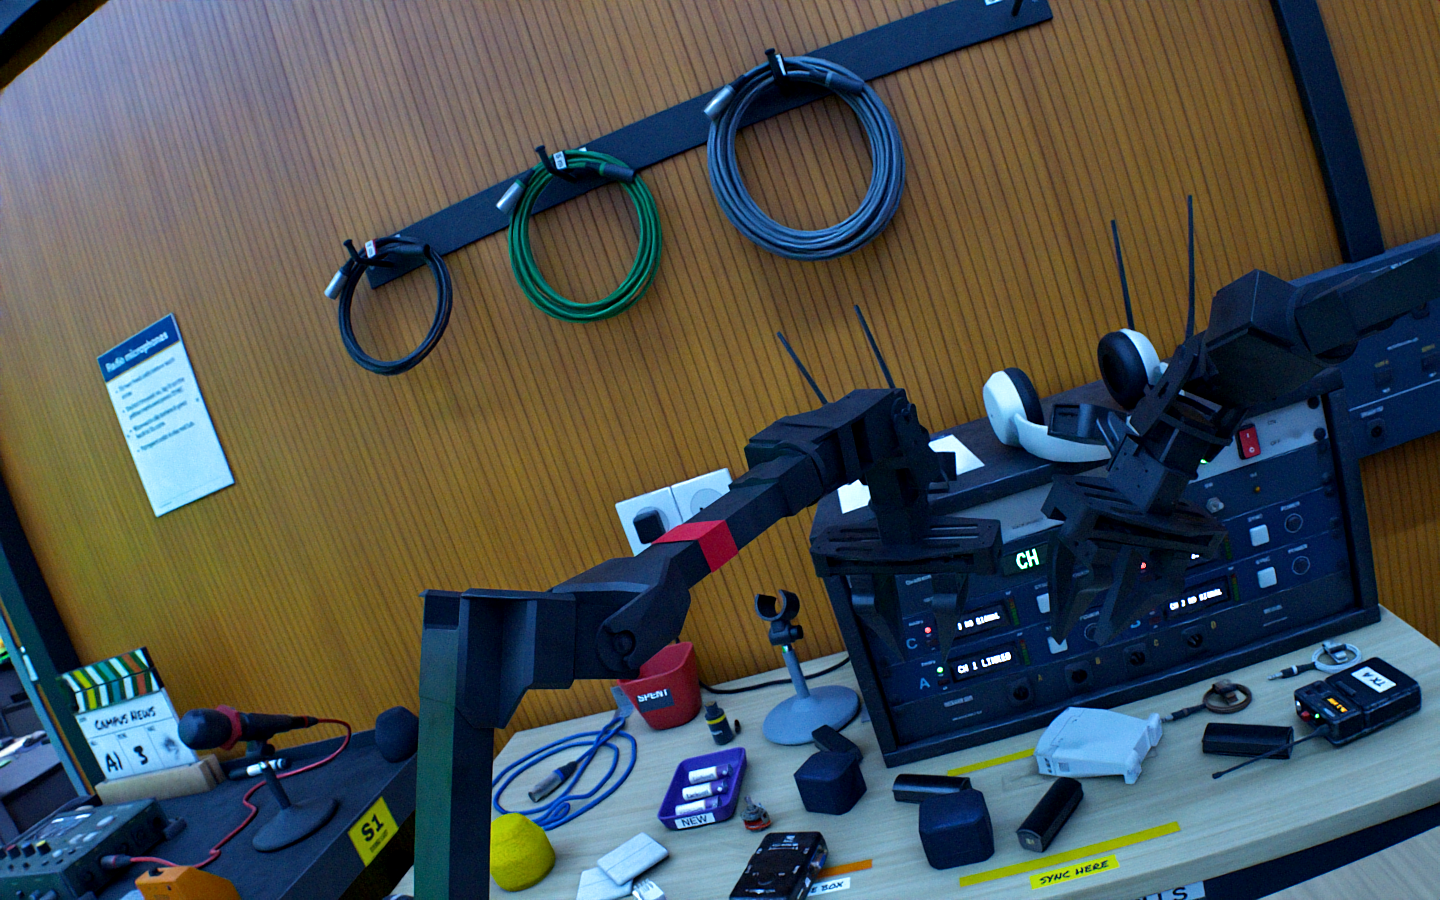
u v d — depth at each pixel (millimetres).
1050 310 1035
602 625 381
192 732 894
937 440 998
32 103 1200
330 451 1239
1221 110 945
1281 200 956
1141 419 539
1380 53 892
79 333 1277
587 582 445
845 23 996
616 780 1013
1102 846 609
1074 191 998
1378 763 557
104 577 1381
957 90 994
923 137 1013
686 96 1046
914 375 1080
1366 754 572
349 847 905
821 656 1184
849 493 901
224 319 1221
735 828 825
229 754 1418
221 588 1334
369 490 1242
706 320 1106
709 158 1012
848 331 1081
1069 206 1003
